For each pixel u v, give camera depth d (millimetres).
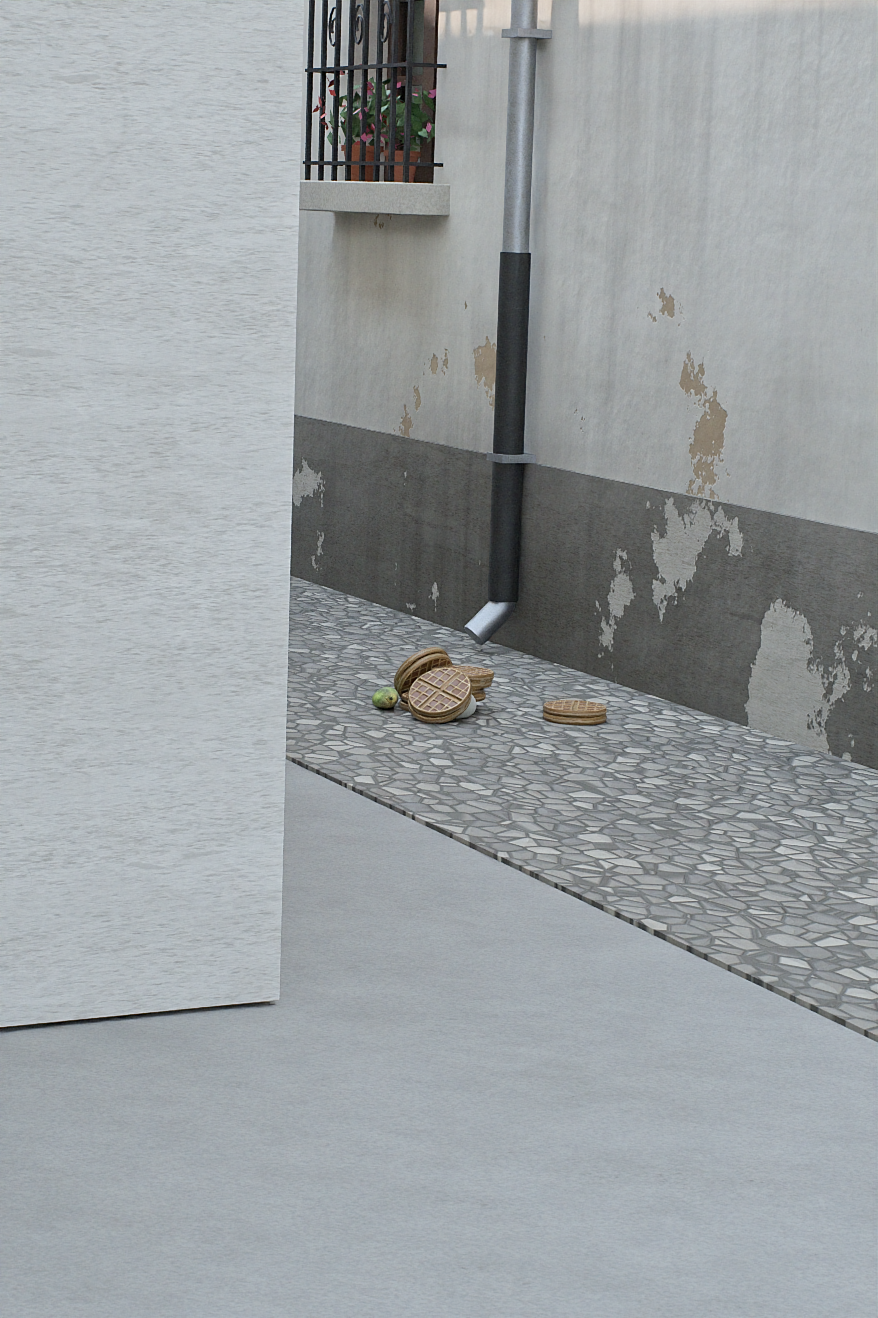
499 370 9018
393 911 5822
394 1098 4613
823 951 5574
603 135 8608
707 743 7702
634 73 8430
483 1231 4032
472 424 9462
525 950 5553
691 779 7209
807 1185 4268
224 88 4810
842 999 5238
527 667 8863
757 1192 4230
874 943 5649
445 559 9632
